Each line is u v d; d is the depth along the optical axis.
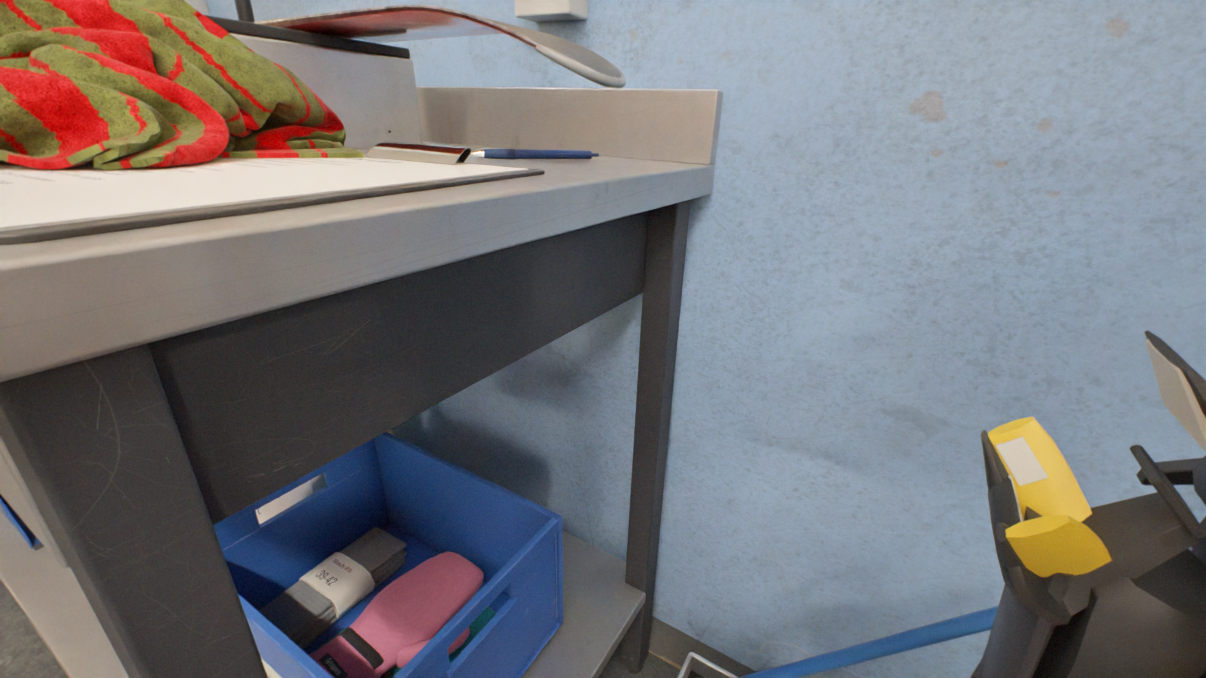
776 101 0.552
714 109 0.566
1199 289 0.434
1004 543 0.177
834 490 0.667
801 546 0.721
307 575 0.771
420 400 0.366
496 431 0.991
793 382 0.647
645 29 0.597
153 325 0.174
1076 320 0.483
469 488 0.762
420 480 0.827
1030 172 0.465
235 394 0.257
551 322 0.487
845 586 0.706
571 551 0.908
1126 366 0.475
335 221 0.221
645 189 0.464
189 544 0.218
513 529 0.738
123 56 0.339
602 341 0.783
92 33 0.332
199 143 0.338
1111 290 0.463
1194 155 0.410
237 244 0.190
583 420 0.860
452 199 0.277
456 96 0.744
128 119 0.316
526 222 0.331
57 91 0.297
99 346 0.163
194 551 0.221
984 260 0.504
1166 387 0.177
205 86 0.378
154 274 0.171
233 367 0.253
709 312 0.675
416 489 0.843
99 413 0.182
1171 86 0.404
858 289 0.572
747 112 0.570
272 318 0.264
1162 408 0.472
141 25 0.370
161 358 0.227
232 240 0.189
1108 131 0.430
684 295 0.685
